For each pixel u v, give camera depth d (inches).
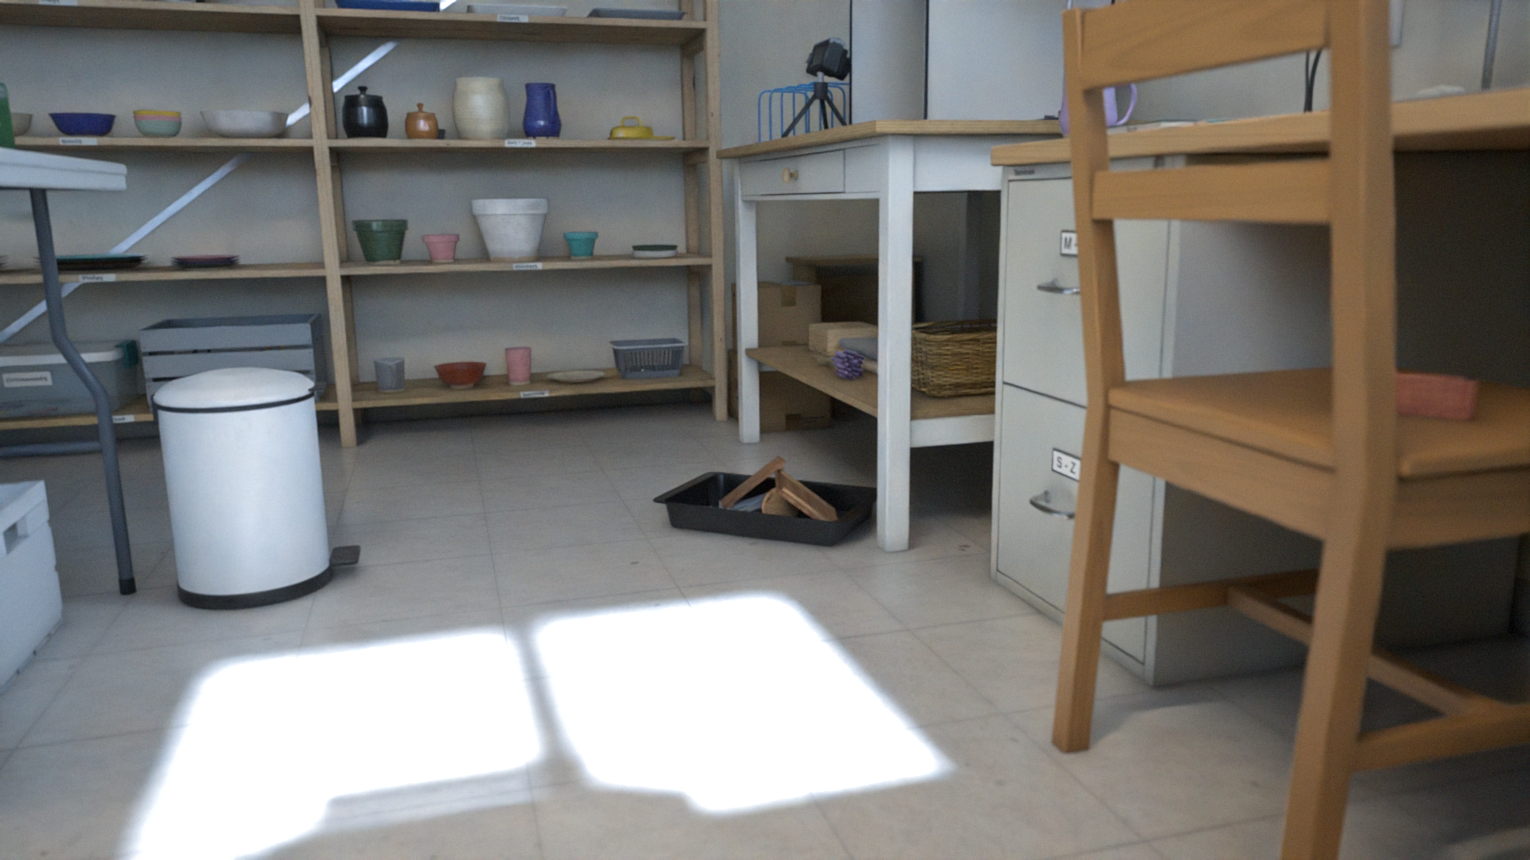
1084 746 53.17
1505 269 61.44
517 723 56.90
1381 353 35.17
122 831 47.80
